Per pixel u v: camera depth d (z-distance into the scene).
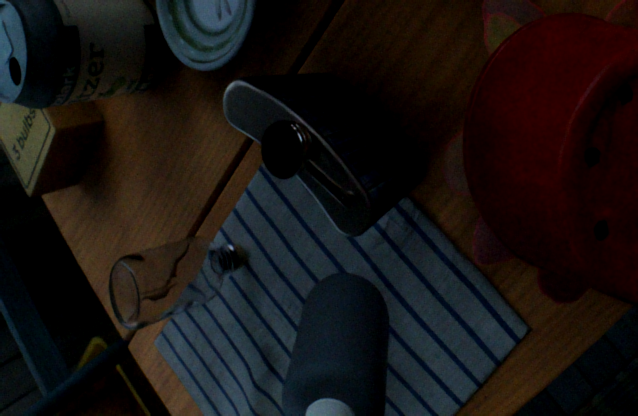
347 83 0.324
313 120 0.234
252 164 0.361
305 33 0.337
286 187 0.351
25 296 0.760
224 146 0.370
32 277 1.194
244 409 0.383
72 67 0.295
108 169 0.421
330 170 0.224
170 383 0.418
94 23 0.311
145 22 0.354
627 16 0.255
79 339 1.185
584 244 0.151
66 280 1.259
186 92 0.379
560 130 0.155
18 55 0.276
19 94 0.274
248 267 0.370
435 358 0.322
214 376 0.395
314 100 0.257
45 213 1.166
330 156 0.224
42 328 0.752
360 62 0.324
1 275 0.751
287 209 0.353
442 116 0.308
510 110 0.197
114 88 0.339
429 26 0.306
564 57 0.179
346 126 0.255
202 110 0.375
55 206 0.457
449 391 0.320
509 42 0.239
